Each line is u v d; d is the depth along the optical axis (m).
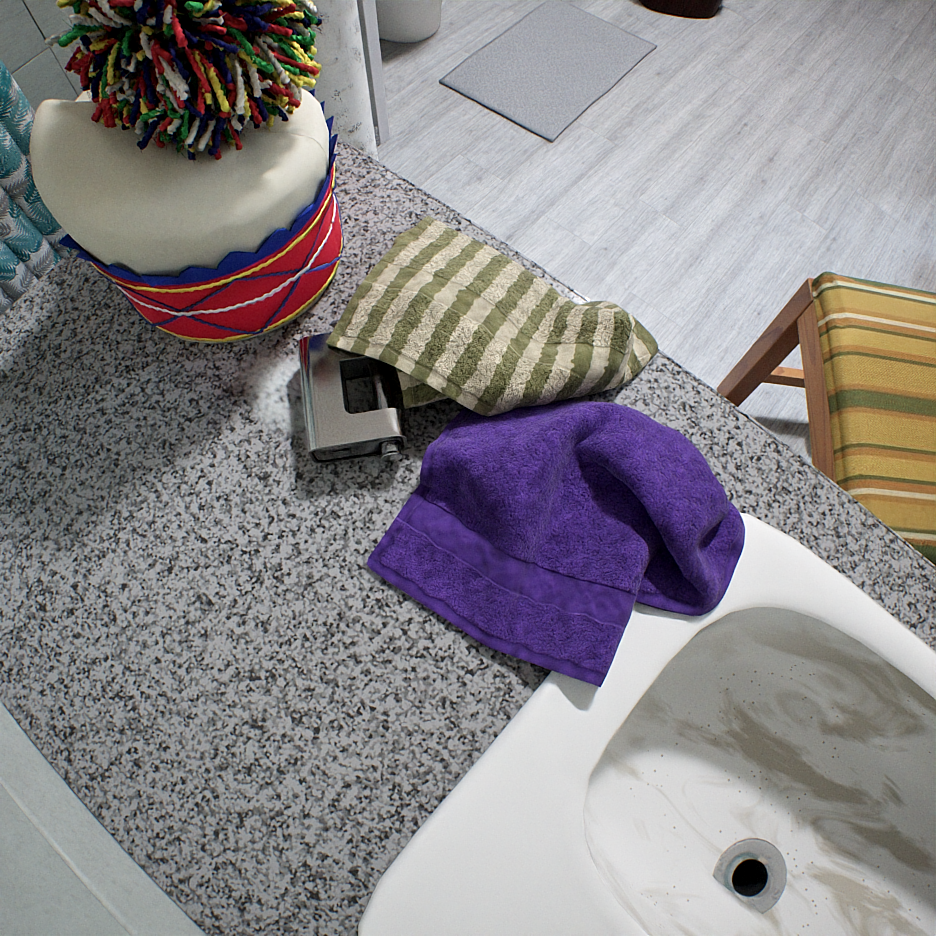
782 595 0.413
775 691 0.504
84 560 0.436
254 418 0.473
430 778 0.391
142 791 0.384
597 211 1.585
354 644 0.419
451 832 0.366
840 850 0.467
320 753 0.396
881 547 0.439
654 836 0.475
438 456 0.430
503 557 0.415
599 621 0.394
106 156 0.353
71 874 0.309
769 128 1.708
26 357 0.492
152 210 0.358
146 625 0.422
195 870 0.368
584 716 0.389
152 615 0.424
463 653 0.417
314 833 0.378
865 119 1.743
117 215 0.355
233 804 0.383
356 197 0.542
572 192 1.605
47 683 0.406
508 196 1.599
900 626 0.404
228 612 0.425
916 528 0.808
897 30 1.927
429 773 0.392
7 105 0.829
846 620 0.407
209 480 0.457
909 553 0.437
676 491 0.400
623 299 1.496
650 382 0.483
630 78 1.765
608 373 0.444
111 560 0.437
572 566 0.418
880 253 1.561
